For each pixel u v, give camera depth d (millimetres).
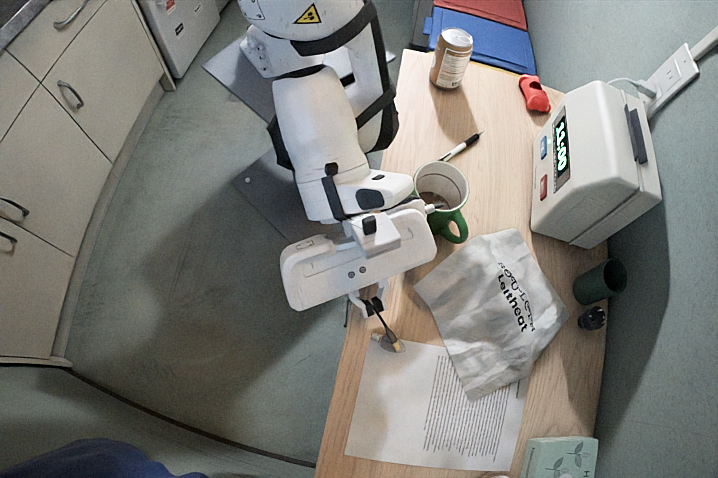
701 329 326
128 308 1239
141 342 1199
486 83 696
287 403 1150
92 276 1275
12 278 824
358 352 522
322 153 407
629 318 482
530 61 1027
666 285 404
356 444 476
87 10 858
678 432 322
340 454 471
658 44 450
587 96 457
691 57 379
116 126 1229
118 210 1373
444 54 596
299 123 396
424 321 537
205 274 1291
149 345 1197
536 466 418
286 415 1137
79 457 408
